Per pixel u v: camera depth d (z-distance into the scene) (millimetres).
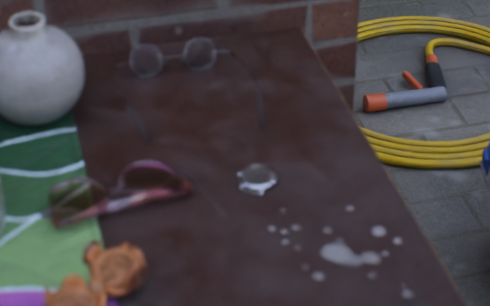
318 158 1140
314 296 968
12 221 1044
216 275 989
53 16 1317
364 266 1002
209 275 989
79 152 1141
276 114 1207
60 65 1139
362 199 1084
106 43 1356
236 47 1326
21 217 1049
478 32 2581
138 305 955
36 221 1045
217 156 1141
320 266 1001
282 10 1398
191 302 959
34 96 1132
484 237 1987
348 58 1464
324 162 1135
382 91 2391
